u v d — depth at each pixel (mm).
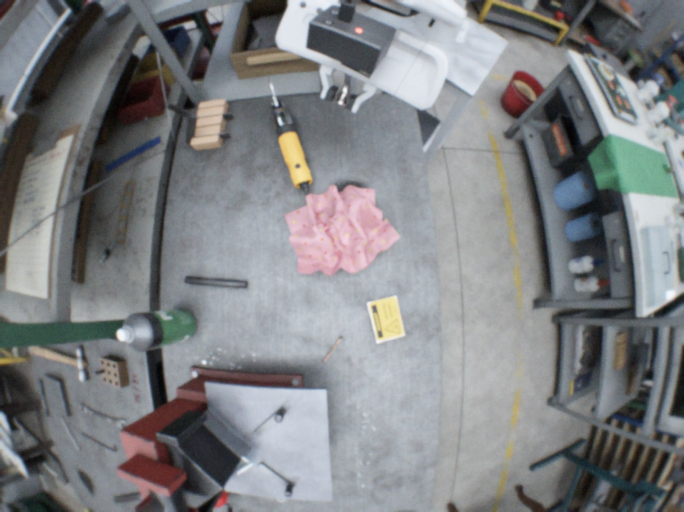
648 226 622
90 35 412
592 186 1083
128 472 165
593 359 1116
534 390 1218
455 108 717
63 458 364
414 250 548
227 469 270
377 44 188
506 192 1487
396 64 259
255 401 371
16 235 287
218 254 542
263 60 627
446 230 1431
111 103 650
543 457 1088
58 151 324
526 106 1443
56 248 288
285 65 673
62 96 362
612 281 763
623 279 701
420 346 506
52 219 295
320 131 605
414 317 519
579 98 863
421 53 238
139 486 195
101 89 357
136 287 550
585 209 1264
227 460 288
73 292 538
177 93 673
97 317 527
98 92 355
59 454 365
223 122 595
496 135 1575
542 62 1791
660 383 454
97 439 414
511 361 1268
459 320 1326
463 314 1333
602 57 946
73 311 526
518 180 1507
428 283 534
